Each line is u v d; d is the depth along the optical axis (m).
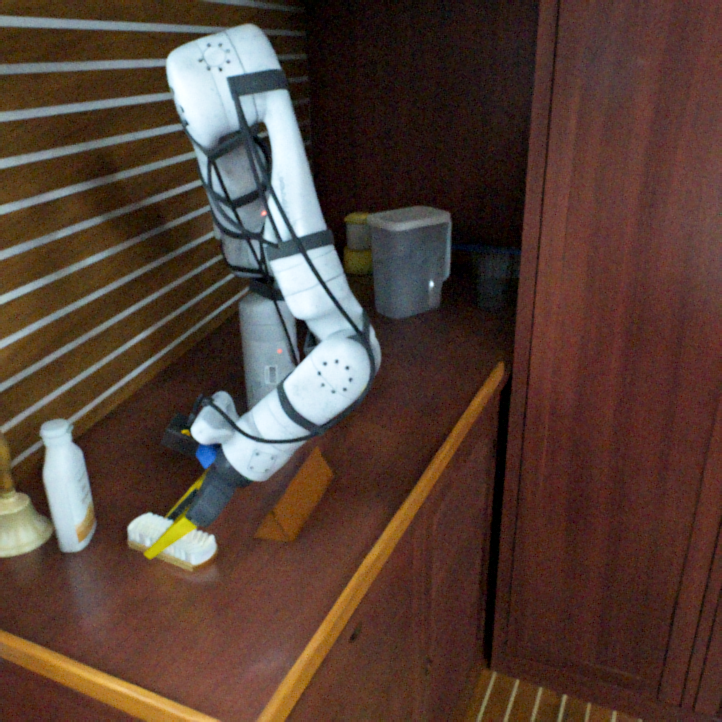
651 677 1.522
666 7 1.065
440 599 1.210
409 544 0.990
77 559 0.876
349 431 1.159
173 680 0.705
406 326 1.592
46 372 1.069
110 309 1.211
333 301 0.693
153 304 1.340
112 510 0.968
